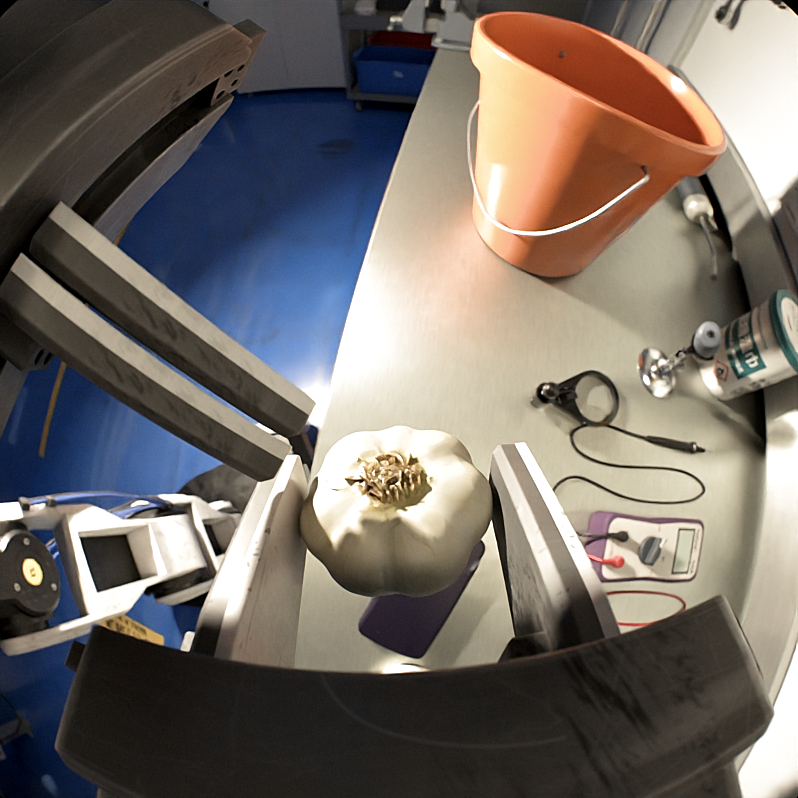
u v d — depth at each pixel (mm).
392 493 82
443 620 335
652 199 254
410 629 332
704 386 411
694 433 395
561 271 416
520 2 1091
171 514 552
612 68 255
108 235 63
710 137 196
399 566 74
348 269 1394
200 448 57
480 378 408
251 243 1430
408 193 470
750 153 359
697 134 217
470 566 350
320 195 1490
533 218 333
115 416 1253
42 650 960
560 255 376
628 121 165
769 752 125
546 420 398
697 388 410
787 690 169
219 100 61
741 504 371
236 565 59
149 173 59
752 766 134
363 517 79
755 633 268
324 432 394
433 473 87
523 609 66
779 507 307
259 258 1410
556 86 172
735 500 373
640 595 350
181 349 51
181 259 1419
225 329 1336
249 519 71
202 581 560
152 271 1409
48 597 239
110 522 391
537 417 399
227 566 59
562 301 433
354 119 1637
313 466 386
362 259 1405
